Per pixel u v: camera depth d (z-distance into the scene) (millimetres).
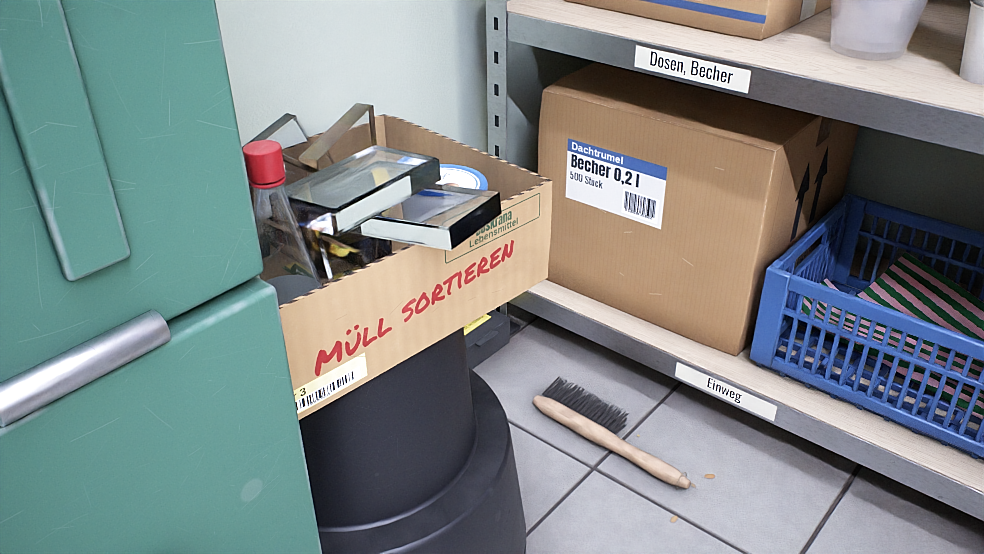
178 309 422
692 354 1282
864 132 1458
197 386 438
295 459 517
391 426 857
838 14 1183
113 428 407
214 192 415
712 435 1306
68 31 330
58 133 339
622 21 1162
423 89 1290
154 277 405
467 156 961
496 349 1484
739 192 1148
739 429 1317
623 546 1128
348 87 1173
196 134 396
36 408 368
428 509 923
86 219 361
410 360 839
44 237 357
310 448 849
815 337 1296
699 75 1056
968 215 1404
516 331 1536
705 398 1379
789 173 1164
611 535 1143
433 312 826
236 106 1044
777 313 1185
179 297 420
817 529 1153
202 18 378
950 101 898
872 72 978
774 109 1211
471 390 1091
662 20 1156
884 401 1137
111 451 411
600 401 1329
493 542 976
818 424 1161
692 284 1265
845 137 1324
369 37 1172
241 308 443
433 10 1249
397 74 1237
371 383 823
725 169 1147
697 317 1285
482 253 846
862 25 1137
